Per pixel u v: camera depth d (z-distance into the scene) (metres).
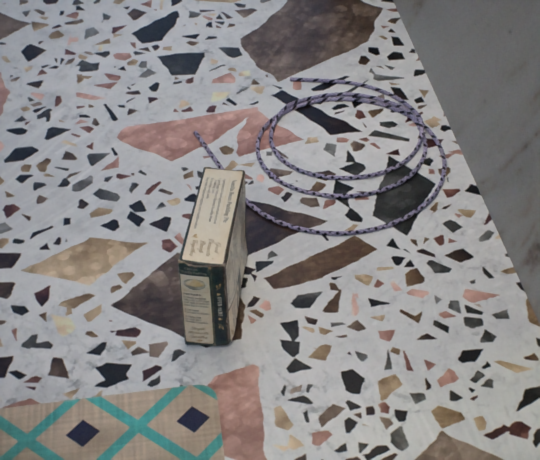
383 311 0.823
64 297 0.839
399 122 1.017
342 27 1.154
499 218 0.884
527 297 0.833
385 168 0.962
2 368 0.782
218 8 1.189
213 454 0.717
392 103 1.033
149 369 0.780
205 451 0.719
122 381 0.771
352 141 0.994
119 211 0.919
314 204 0.924
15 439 0.729
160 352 0.793
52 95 1.059
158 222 0.907
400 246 0.881
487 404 0.751
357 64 1.097
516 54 0.797
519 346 0.794
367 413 0.746
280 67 1.094
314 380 0.770
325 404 0.753
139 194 0.937
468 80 0.932
